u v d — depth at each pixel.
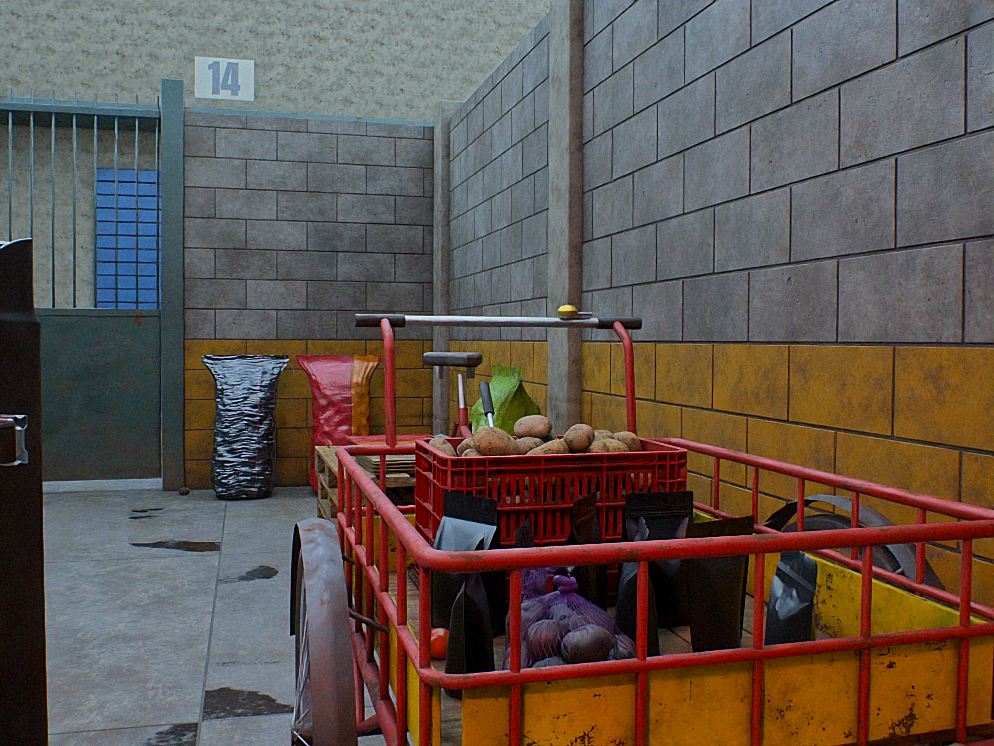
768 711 1.187
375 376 6.437
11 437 0.450
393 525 1.257
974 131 1.733
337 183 6.328
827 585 1.690
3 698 0.497
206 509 5.447
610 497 1.868
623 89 3.370
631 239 3.307
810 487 2.255
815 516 1.891
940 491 1.825
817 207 2.223
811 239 2.248
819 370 2.219
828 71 2.174
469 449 1.910
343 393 5.911
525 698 1.099
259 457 5.782
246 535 4.736
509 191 4.840
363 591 1.748
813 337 2.242
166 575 3.916
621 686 1.131
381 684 1.426
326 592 1.364
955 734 1.261
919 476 1.883
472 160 5.631
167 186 6.022
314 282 6.309
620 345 3.409
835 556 1.688
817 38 2.215
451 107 6.254
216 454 5.764
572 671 1.097
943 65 1.808
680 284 2.934
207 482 6.165
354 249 6.372
